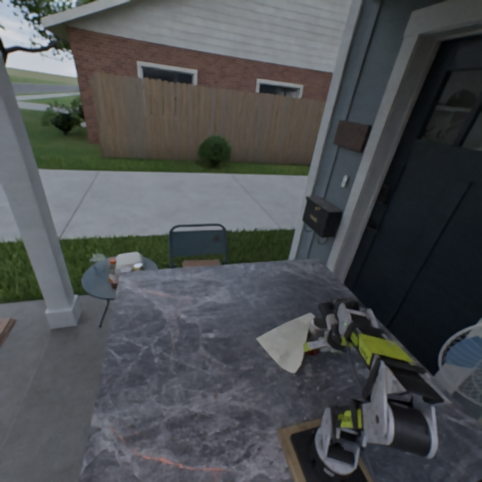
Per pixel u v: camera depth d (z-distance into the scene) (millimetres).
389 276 1776
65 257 2676
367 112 1700
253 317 1077
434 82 1432
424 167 1499
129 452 642
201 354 899
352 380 872
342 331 611
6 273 2404
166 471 618
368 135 1702
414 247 1583
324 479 604
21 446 1352
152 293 1139
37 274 1733
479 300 1287
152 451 648
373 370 421
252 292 1215
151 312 1043
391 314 1769
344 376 882
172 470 621
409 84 1473
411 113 1558
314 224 2109
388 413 374
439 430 768
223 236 2018
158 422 704
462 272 1355
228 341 959
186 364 860
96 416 702
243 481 617
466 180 1309
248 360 898
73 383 1637
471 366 871
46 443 1369
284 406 774
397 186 1679
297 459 650
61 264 1816
